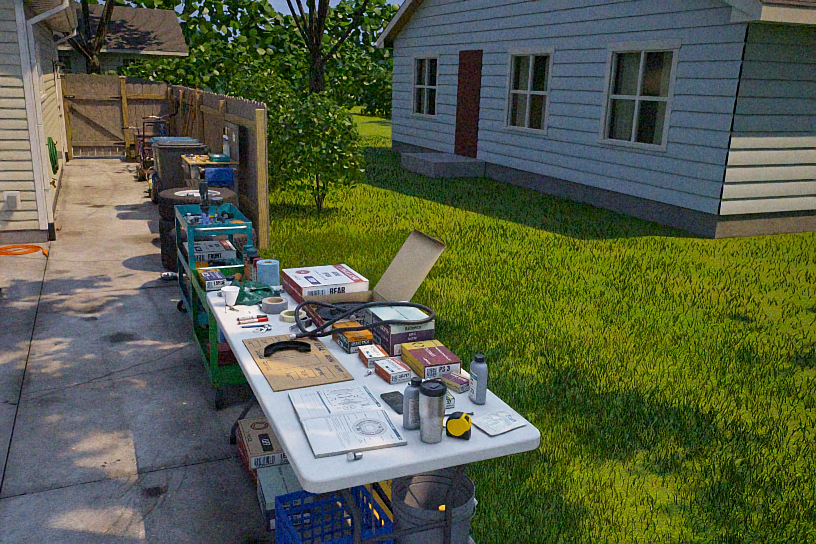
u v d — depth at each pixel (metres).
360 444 2.062
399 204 10.206
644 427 3.826
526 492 3.197
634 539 2.857
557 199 11.219
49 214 7.465
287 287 3.505
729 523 3.034
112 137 14.396
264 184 7.270
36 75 7.102
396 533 2.288
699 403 4.117
